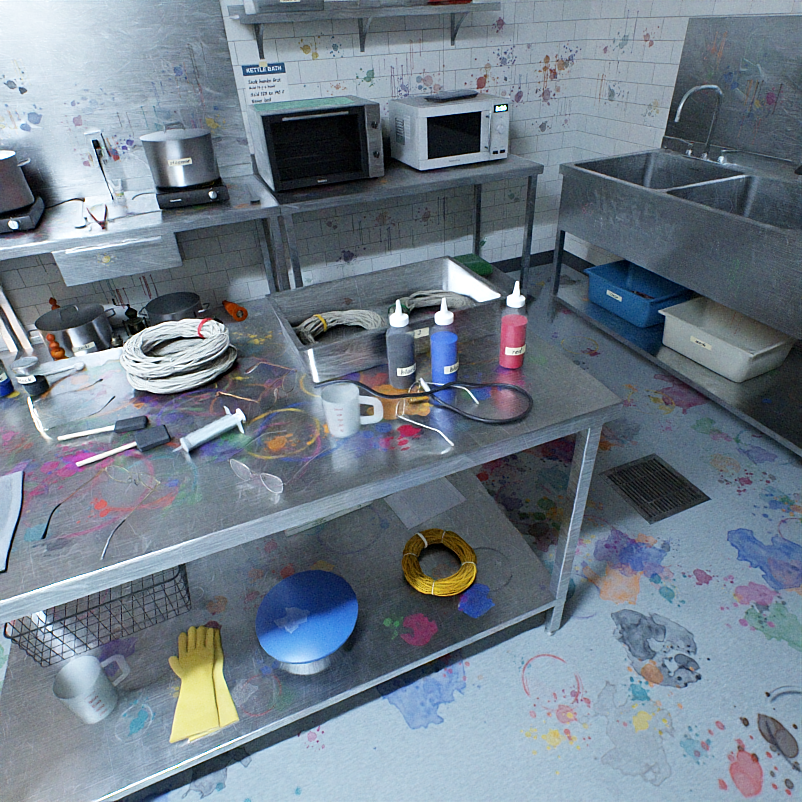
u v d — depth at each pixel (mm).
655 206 2279
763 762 1342
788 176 2376
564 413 1070
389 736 1429
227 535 870
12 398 1204
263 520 883
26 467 1008
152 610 1544
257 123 2456
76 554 834
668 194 2235
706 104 2653
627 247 2488
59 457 1028
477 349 1290
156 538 853
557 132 3506
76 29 2343
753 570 1795
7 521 891
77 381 1251
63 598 809
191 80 2597
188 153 2355
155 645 1456
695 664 1548
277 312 1268
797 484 2102
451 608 1507
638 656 1575
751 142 2498
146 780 1196
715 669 1534
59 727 1294
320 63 2774
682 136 2822
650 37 2849
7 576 806
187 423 1098
